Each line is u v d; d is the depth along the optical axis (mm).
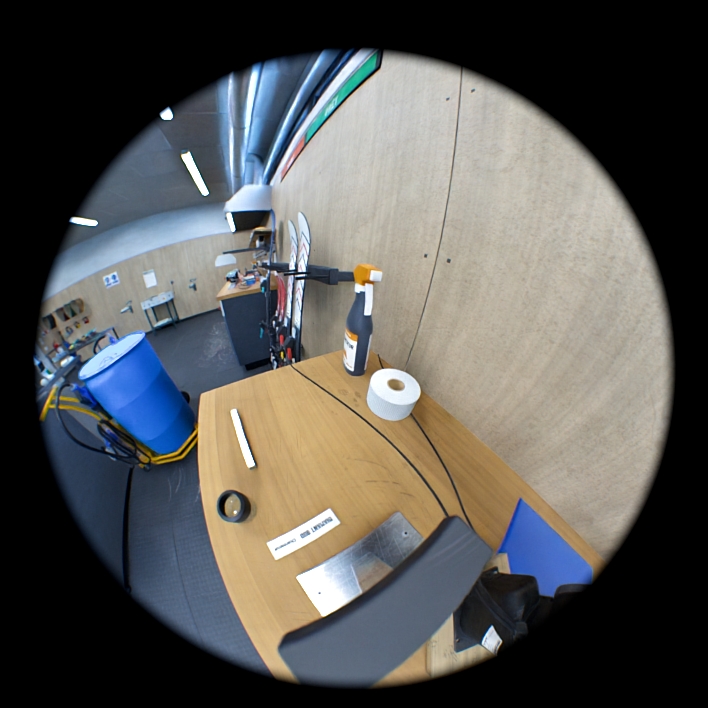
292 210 693
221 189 1356
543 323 138
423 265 277
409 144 143
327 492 193
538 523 107
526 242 115
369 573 71
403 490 201
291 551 115
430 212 210
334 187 368
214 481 163
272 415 285
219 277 2899
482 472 214
